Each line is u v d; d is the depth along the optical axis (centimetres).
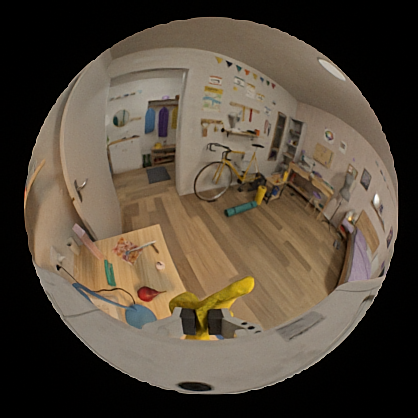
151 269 48.2
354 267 59.6
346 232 155.4
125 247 52.7
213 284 111.2
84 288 9.5
